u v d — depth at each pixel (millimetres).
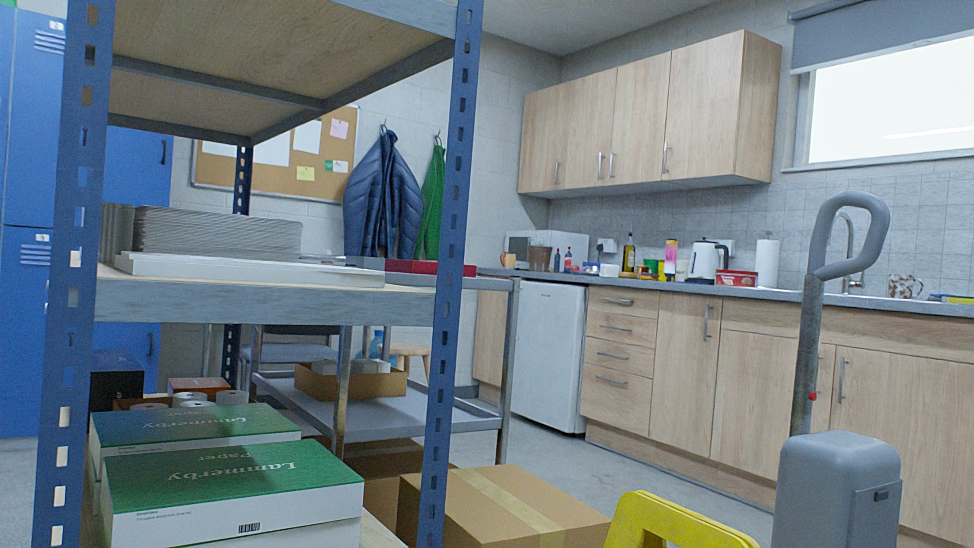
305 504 836
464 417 1644
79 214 2703
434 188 4016
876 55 2846
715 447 2774
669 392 2996
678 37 3809
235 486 817
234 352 1839
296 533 839
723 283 2936
